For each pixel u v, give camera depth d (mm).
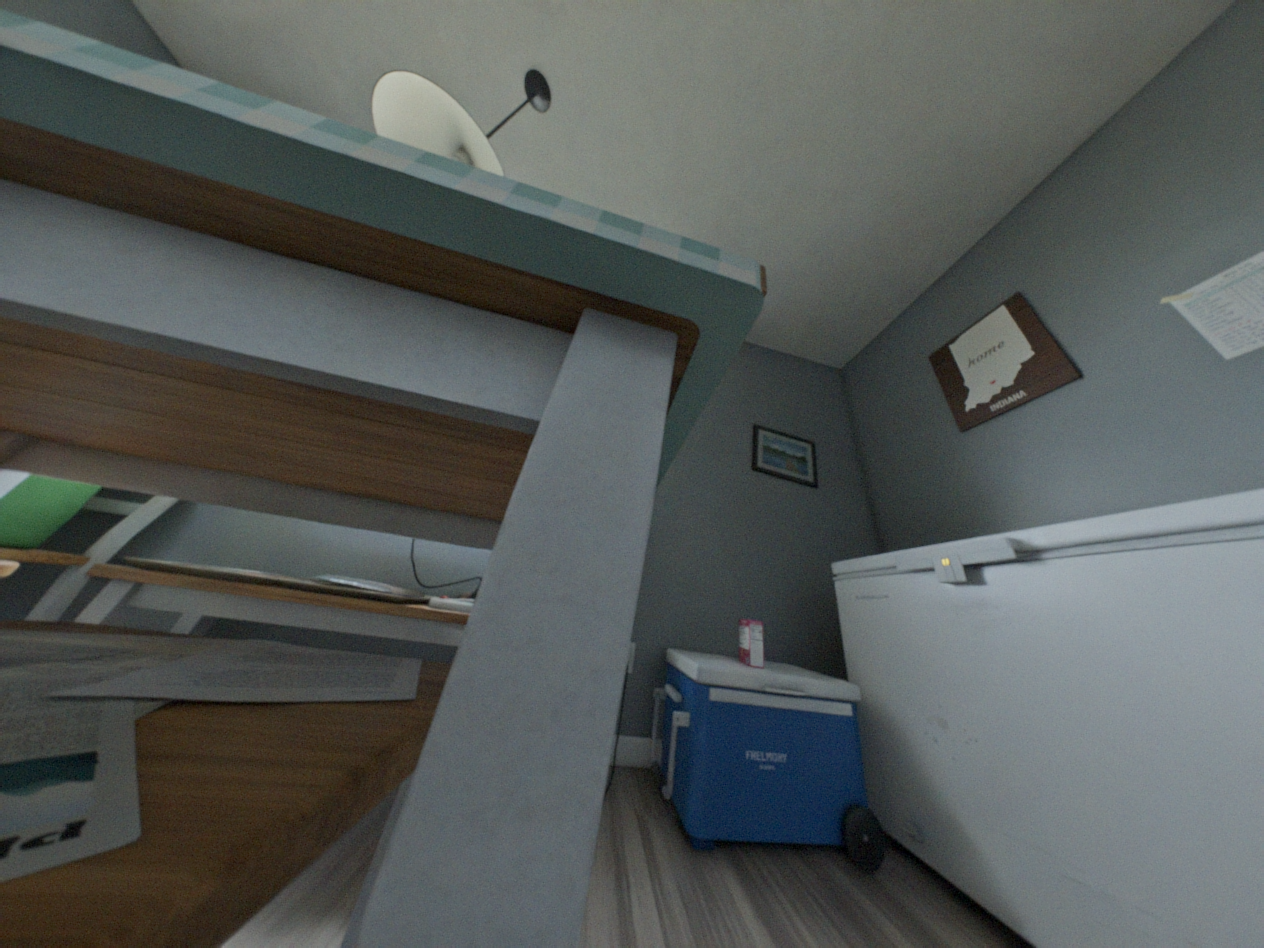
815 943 552
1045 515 1121
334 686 204
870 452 1970
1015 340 1313
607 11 1118
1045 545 671
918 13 1040
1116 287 1068
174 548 1077
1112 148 1154
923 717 831
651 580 1391
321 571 1140
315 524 1200
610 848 700
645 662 1242
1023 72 1116
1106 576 584
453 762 96
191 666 198
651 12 1107
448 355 188
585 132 1412
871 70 1156
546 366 201
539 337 211
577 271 176
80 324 157
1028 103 1176
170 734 128
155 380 369
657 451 162
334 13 1204
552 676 111
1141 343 988
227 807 96
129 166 159
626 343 192
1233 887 423
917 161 1354
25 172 169
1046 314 1242
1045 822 592
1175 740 485
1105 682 559
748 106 1276
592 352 183
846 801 819
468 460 467
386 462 526
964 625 785
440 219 161
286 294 182
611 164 1502
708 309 186
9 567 559
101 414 501
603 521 139
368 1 1168
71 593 901
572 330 217
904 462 1720
